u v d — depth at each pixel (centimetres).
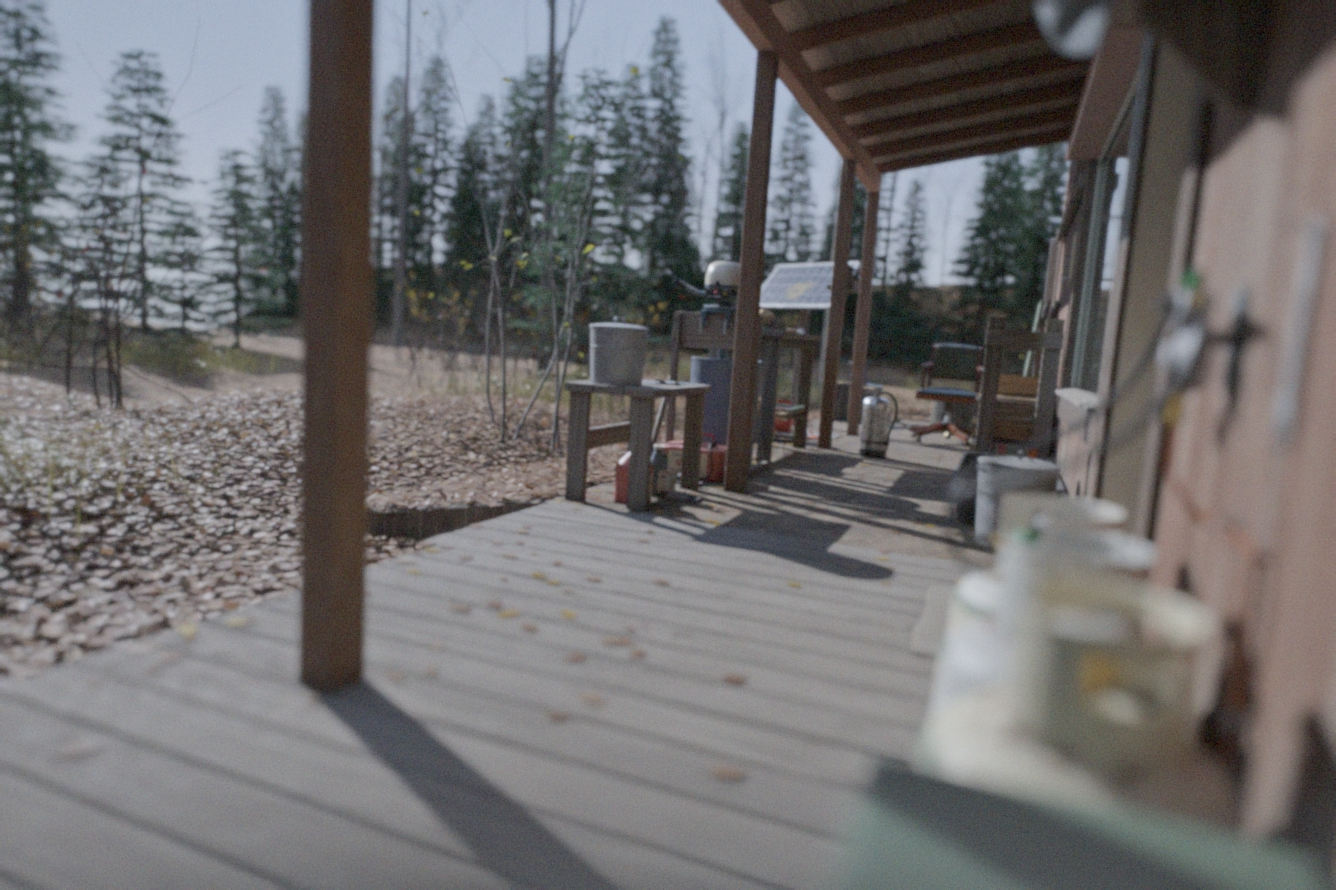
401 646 180.1
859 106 513.1
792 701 164.9
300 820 115.5
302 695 153.8
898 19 390.9
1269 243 107.2
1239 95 122.2
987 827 62.0
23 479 358.6
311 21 143.3
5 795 117.0
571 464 350.0
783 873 10.2
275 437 536.8
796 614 219.2
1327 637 75.9
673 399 453.8
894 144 618.2
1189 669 76.8
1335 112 89.4
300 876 9.7
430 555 252.8
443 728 144.7
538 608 210.8
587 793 127.1
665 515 334.5
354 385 152.4
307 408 151.5
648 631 199.3
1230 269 125.2
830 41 403.4
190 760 130.0
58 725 137.1
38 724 137.0
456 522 367.0
